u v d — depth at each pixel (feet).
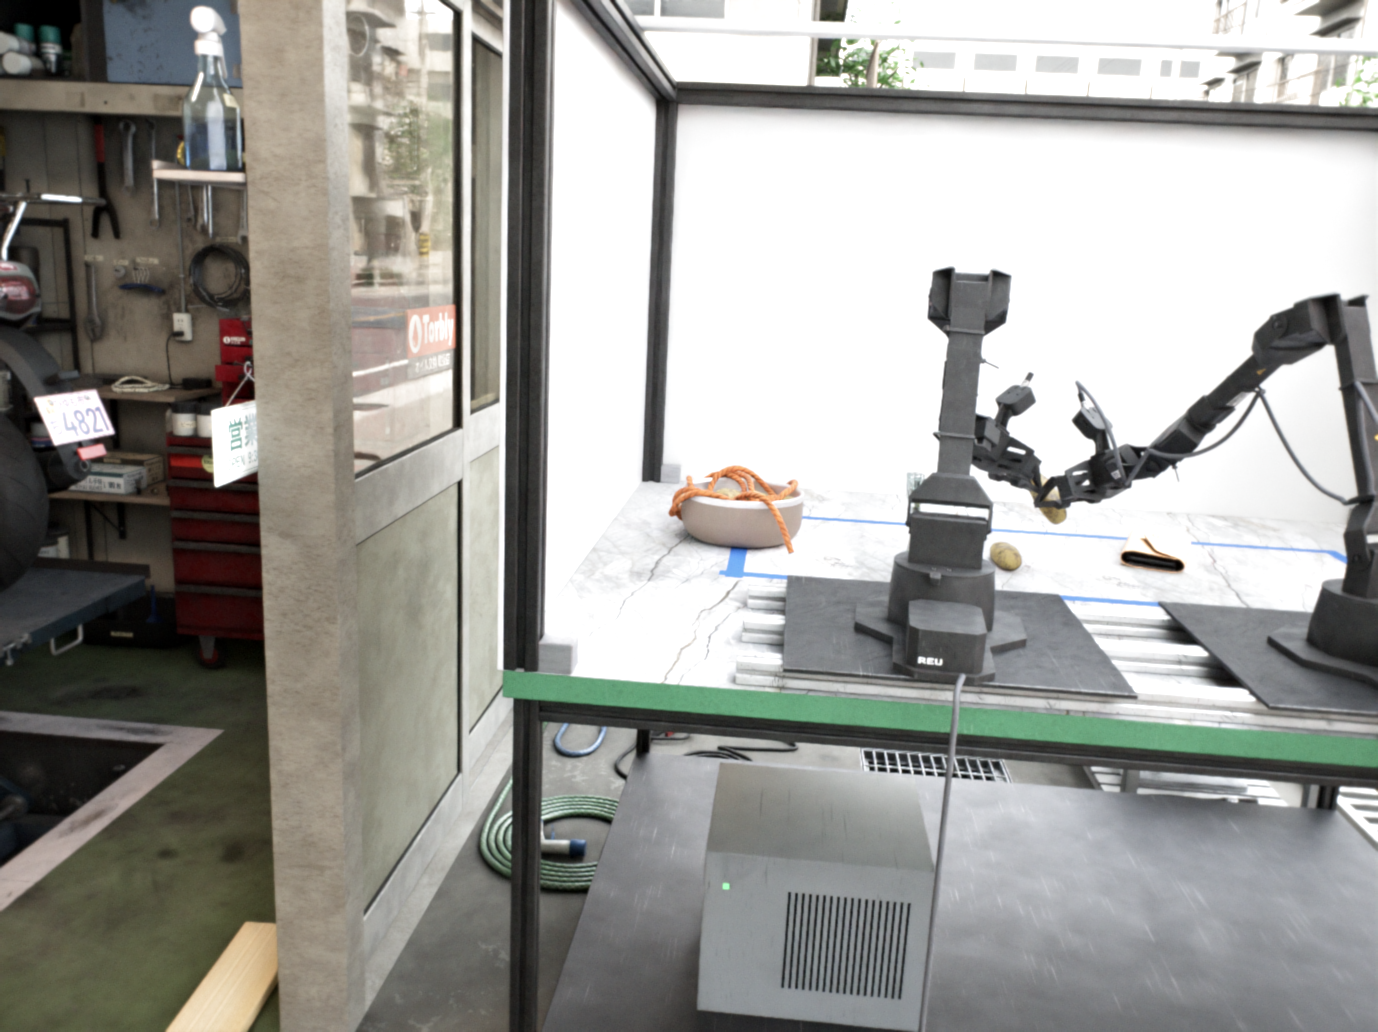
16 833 9.404
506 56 3.707
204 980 6.541
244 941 6.922
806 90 7.197
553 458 4.848
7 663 7.717
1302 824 7.688
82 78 10.181
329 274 5.281
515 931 4.465
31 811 10.048
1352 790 9.679
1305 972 6.019
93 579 9.188
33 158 11.825
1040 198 7.338
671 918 6.222
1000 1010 5.582
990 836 7.310
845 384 7.714
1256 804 7.952
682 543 6.201
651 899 6.397
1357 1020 5.642
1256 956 6.141
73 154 11.769
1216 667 4.487
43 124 11.739
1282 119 6.986
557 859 8.190
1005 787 8.021
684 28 5.633
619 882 6.555
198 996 6.400
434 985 6.722
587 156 5.147
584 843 8.196
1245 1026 5.554
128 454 12.292
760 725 4.205
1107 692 3.941
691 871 6.712
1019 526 7.043
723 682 4.179
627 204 6.402
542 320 3.891
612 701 4.177
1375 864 7.197
